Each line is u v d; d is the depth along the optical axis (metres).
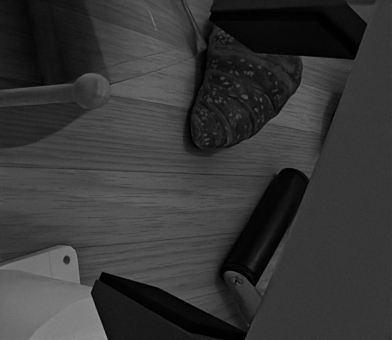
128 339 0.113
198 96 0.421
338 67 0.627
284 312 0.071
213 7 0.131
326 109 0.605
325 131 0.605
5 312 0.239
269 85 0.417
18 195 0.307
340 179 0.072
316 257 0.071
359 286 0.066
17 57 0.302
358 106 0.074
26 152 0.310
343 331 0.065
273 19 0.118
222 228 0.461
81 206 0.343
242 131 0.422
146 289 0.126
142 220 0.386
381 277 0.064
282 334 0.070
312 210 0.074
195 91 0.426
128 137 0.373
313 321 0.068
